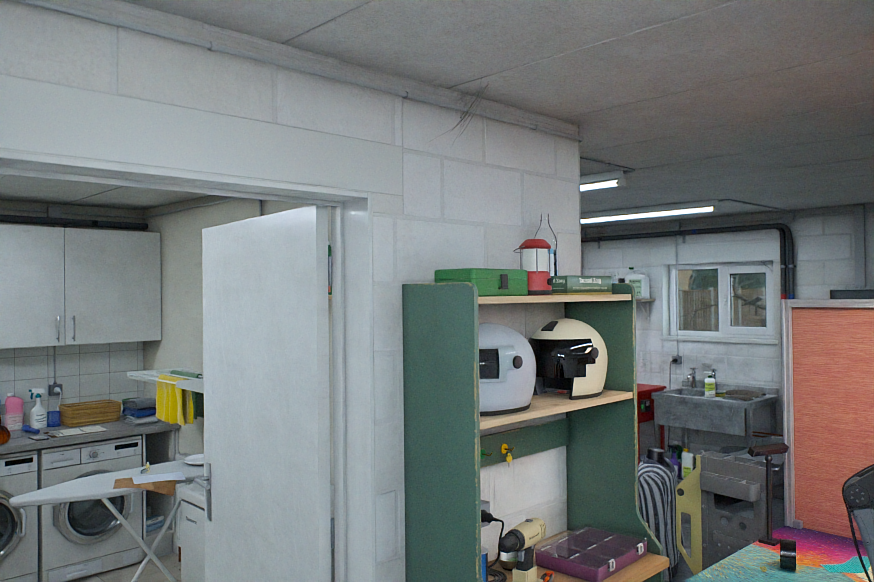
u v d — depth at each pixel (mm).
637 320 6826
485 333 2079
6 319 4426
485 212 2386
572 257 2729
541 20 1706
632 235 6741
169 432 4924
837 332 2689
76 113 1494
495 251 2419
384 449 2064
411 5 1609
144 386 5329
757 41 1866
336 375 2143
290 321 2271
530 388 2121
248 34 1776
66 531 4369
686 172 3917
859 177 4161
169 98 1634
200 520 3295
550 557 2283
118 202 4892
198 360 4699
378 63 2010
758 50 1937
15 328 4460
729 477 3081
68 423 4744
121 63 1560
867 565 2387
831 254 5609
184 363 4847
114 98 1548
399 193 2119
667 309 6701
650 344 6728
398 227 2115
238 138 1754
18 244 4478
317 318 2137
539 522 2043
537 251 2238
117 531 4623
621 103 2466
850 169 3879
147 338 5035
